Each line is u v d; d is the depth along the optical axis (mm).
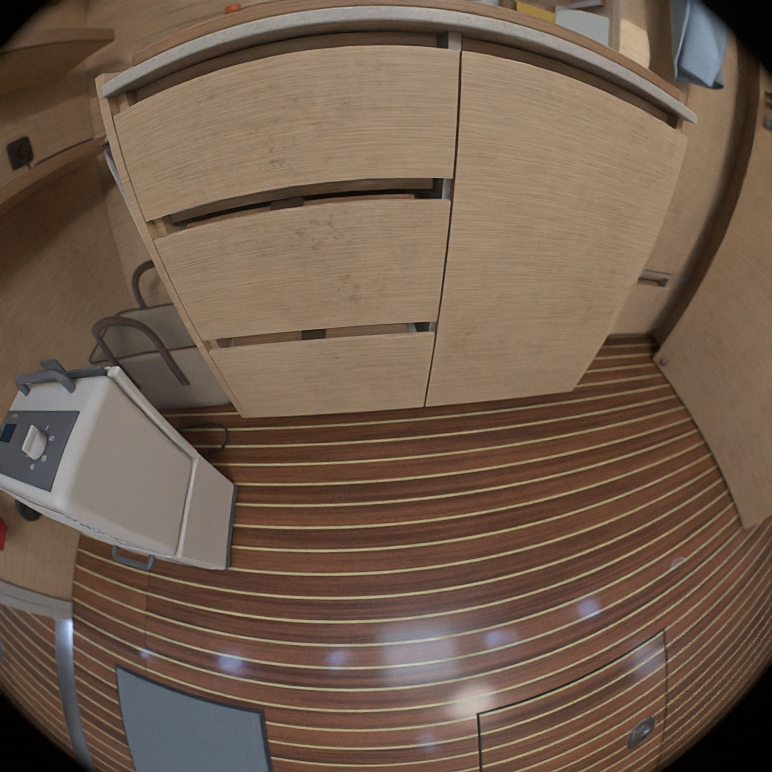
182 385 679
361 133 277
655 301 748
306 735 272
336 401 664
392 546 555
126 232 746
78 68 269
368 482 650
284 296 447
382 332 556
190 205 315
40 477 182
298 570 522
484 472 650
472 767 195
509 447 687
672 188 281
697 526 445
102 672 258
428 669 378
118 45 305
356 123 267
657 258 618
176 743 182
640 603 374
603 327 534
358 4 149
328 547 555
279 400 649
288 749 240
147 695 258
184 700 279
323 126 267
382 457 689
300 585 501
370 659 399
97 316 698
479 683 344
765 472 328
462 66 211
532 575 484
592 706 235
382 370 595
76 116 381
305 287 438
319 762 222
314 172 310
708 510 461
